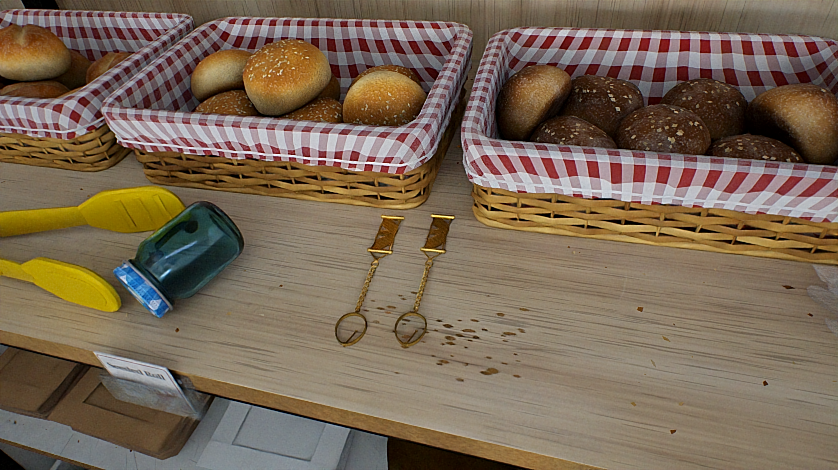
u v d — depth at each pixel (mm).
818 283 402
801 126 429
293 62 514
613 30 549
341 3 722
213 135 481
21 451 903
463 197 508
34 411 729
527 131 499
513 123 498
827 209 375
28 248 499
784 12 589
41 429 751
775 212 387
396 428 351
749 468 307
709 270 419
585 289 414
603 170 395
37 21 739
